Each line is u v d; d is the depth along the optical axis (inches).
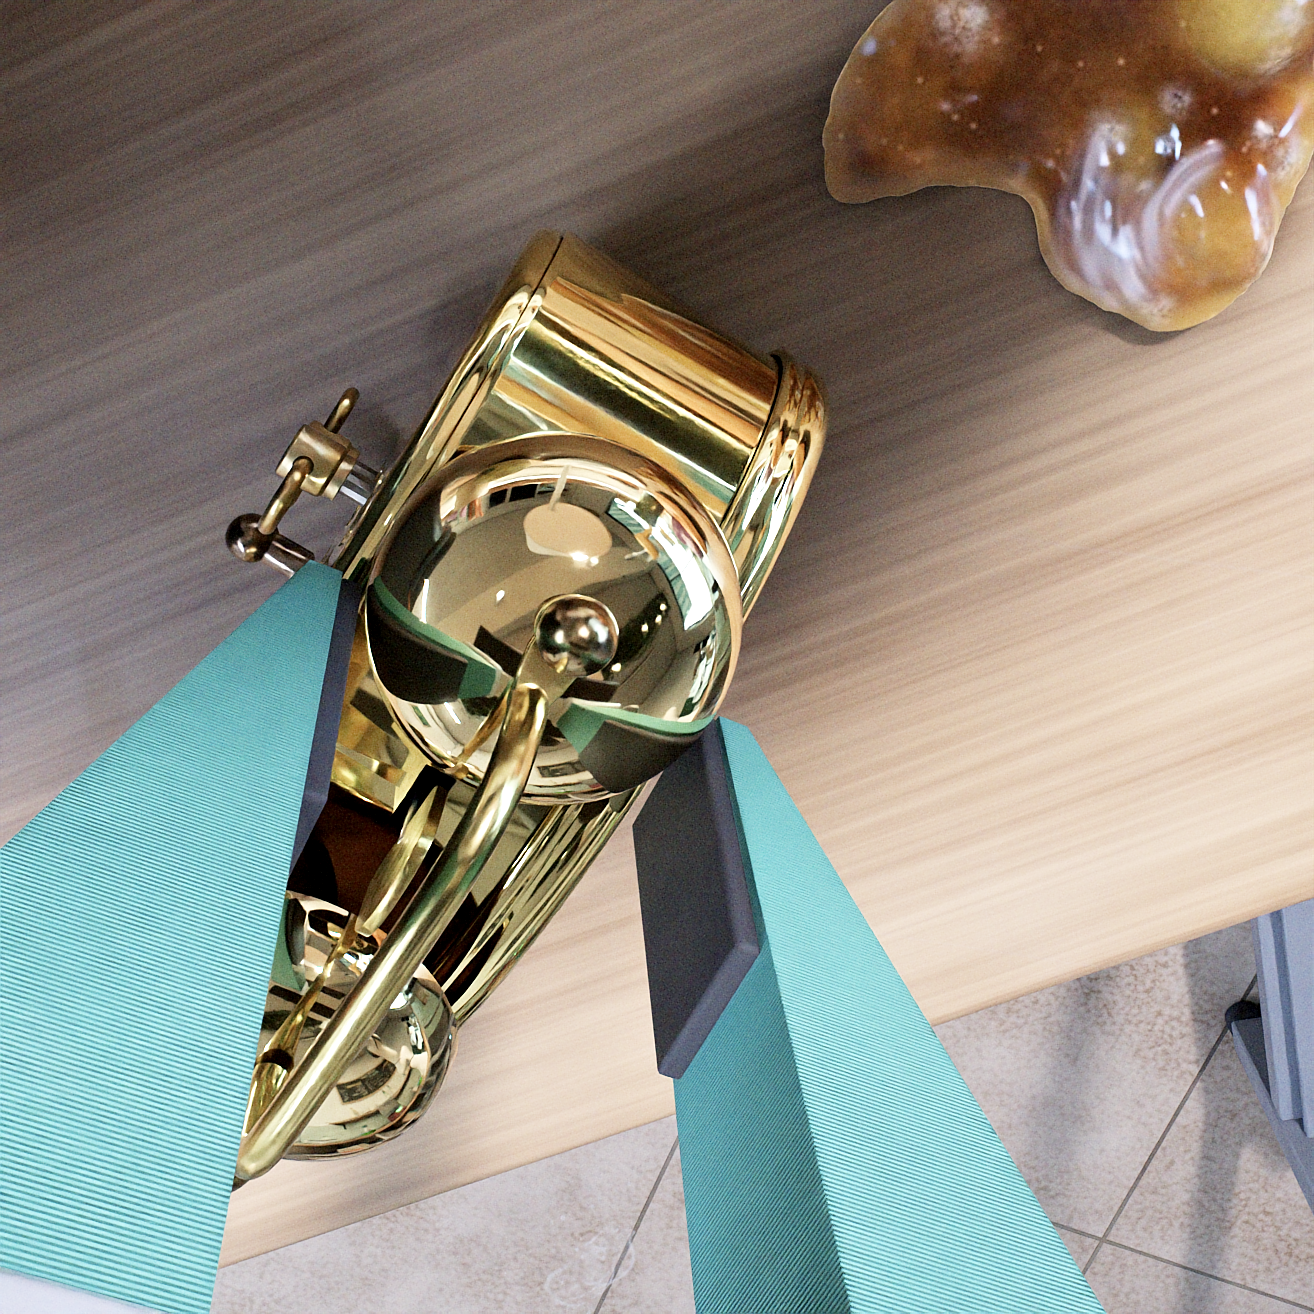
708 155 8.24
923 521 8.78
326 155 8.30
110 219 8.43
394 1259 54.43
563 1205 53.56
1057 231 8.11
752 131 8.20
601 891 9.52
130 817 4.27
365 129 8.26
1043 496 8.72
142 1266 3.18
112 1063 3.56
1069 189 7.98
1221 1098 51.55
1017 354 8.50
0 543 8.99
